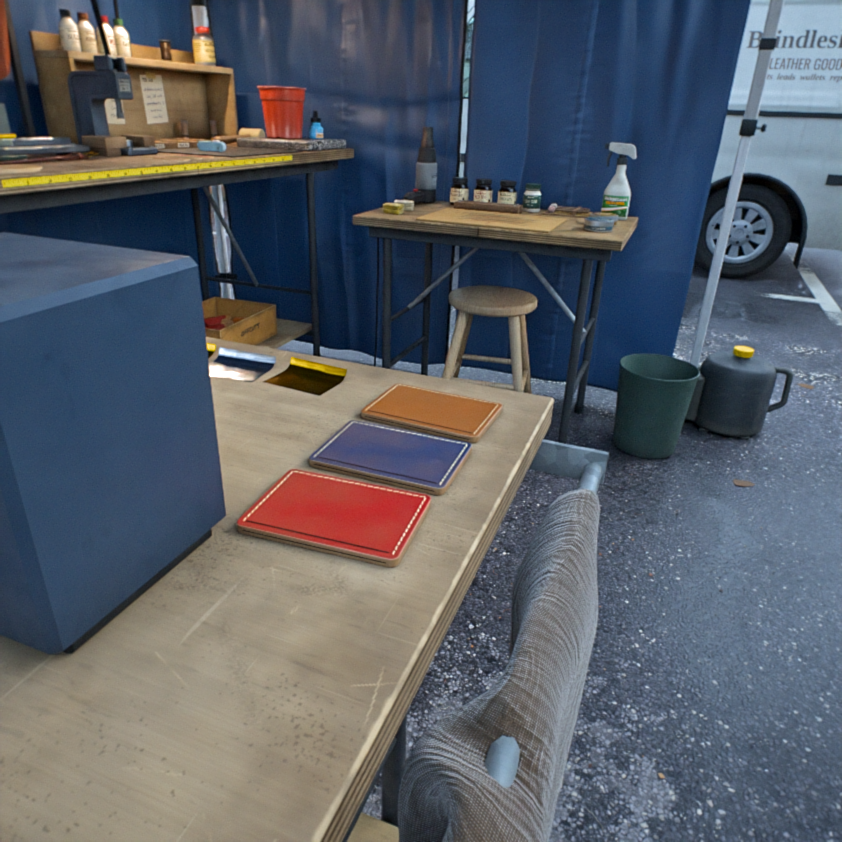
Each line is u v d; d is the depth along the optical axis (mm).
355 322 2788
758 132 4104
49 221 2082
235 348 659
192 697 271
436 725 318
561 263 2355
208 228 2775
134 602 321
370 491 409
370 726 261
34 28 1932
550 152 2227
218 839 219
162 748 249
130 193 1533
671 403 1998
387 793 765
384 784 763
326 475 425
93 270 276
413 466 440
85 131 1775
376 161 2465
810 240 4252
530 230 1811
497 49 2163
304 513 385
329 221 2647
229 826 223
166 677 280
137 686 275
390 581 341
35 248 313
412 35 2263
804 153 4063
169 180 1640
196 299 312
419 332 2684
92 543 279
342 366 623
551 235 1778
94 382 264
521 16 2100
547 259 2372
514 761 293
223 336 2098
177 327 303
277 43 2446
